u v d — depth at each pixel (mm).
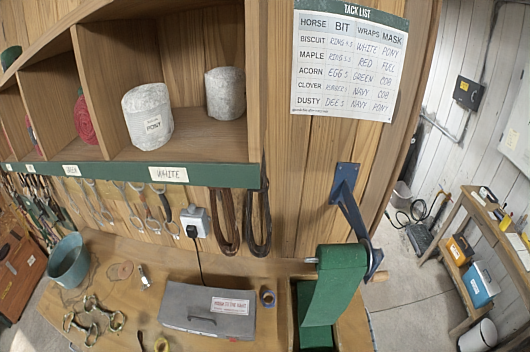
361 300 603
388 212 2129
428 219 1832
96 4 135
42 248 1221
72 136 335
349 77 396
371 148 491
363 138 477
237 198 599
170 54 381
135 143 260
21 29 236
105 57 215
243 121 364
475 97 1049
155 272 662
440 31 1411
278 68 400
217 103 339
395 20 314
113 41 225
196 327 478
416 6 289
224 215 646
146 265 679
